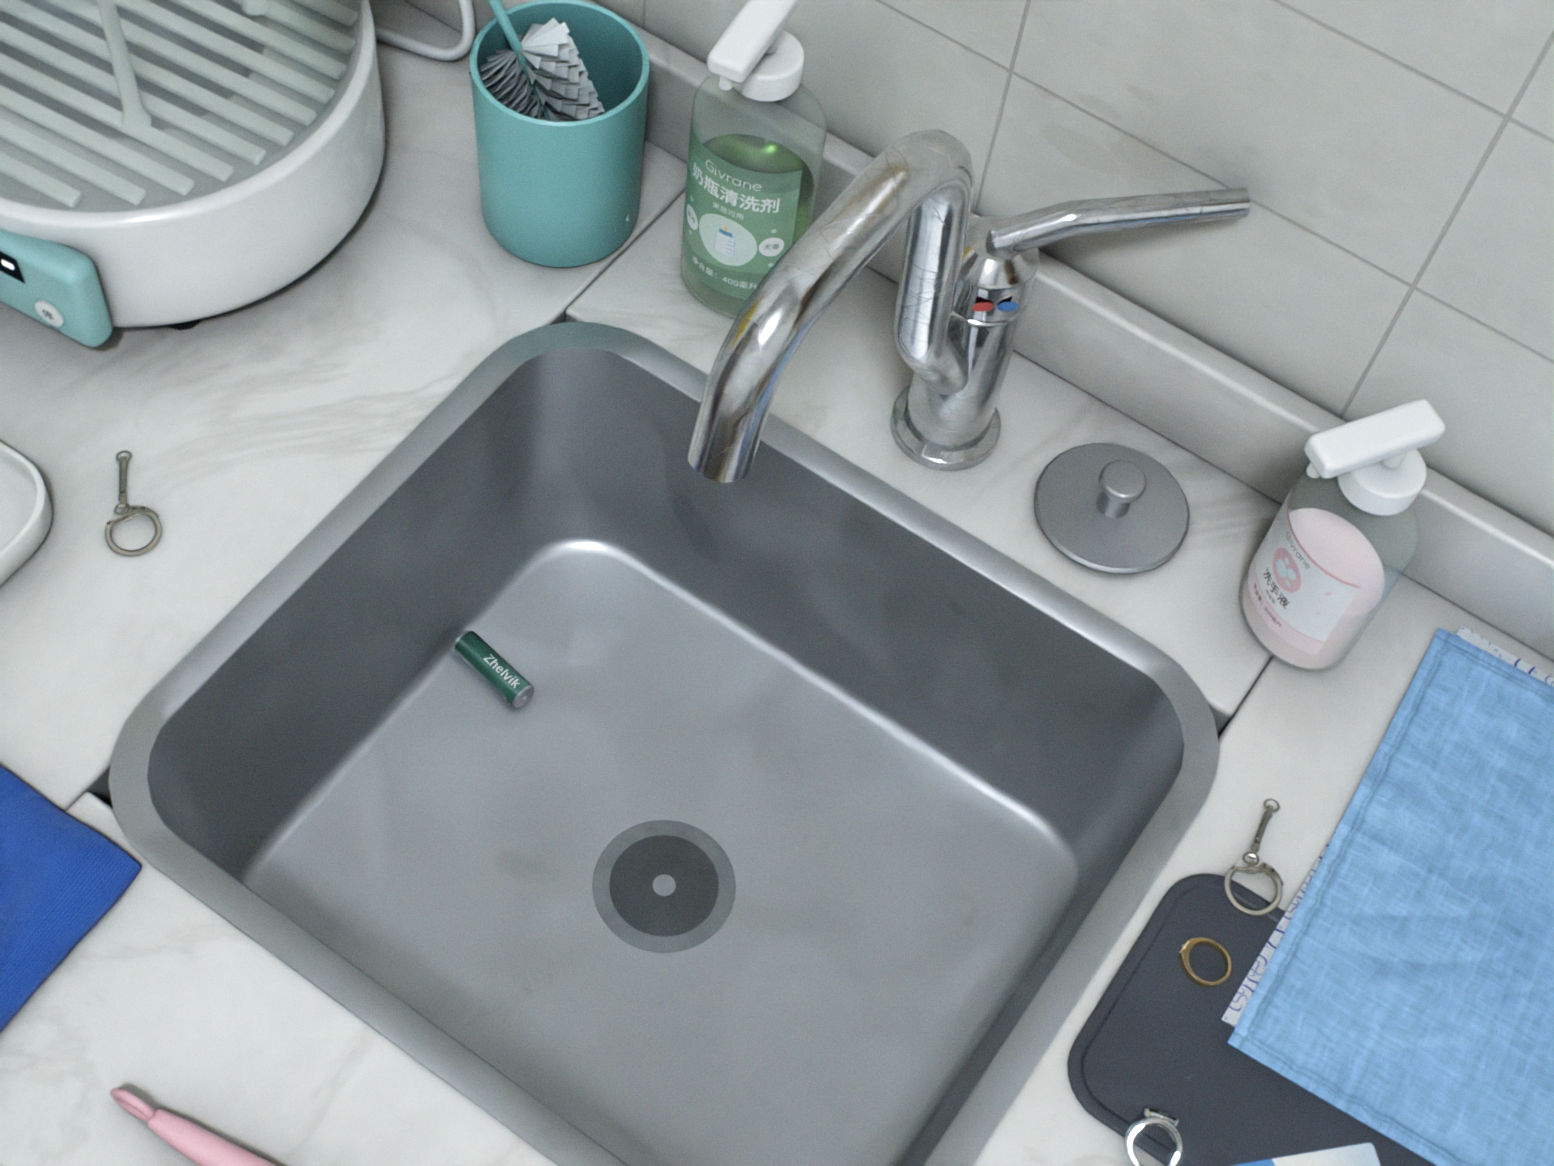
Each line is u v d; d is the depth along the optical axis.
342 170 0.962
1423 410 0.807
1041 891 1.025
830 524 0.984
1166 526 0.956
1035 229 0.856
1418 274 0.847
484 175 0.987
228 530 0.924
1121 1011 0.833
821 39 0.959
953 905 1.018
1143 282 0.947
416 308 0.998
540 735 1.050
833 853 1.028
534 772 1.039
